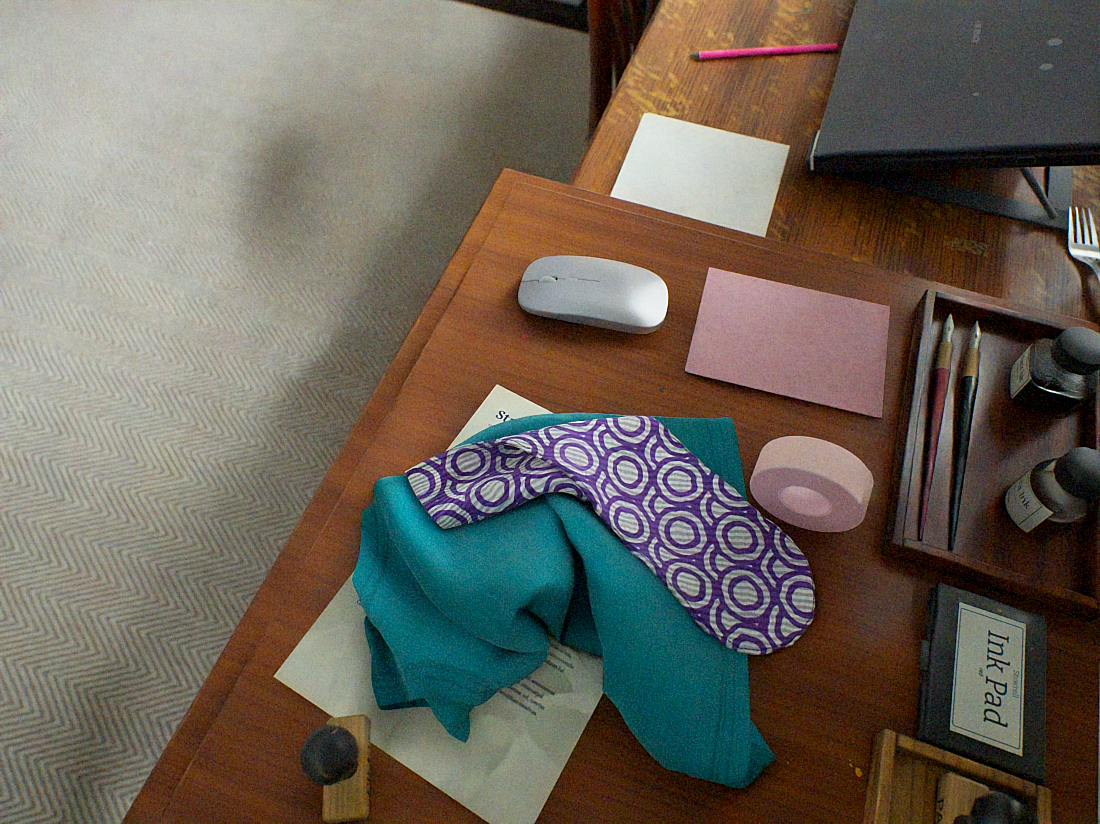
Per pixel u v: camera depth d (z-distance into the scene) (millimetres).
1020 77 764
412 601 477
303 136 1891
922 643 471
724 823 429
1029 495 495
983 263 759
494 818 427
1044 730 445
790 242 768
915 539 512
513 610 436
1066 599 481
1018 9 827
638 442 538
